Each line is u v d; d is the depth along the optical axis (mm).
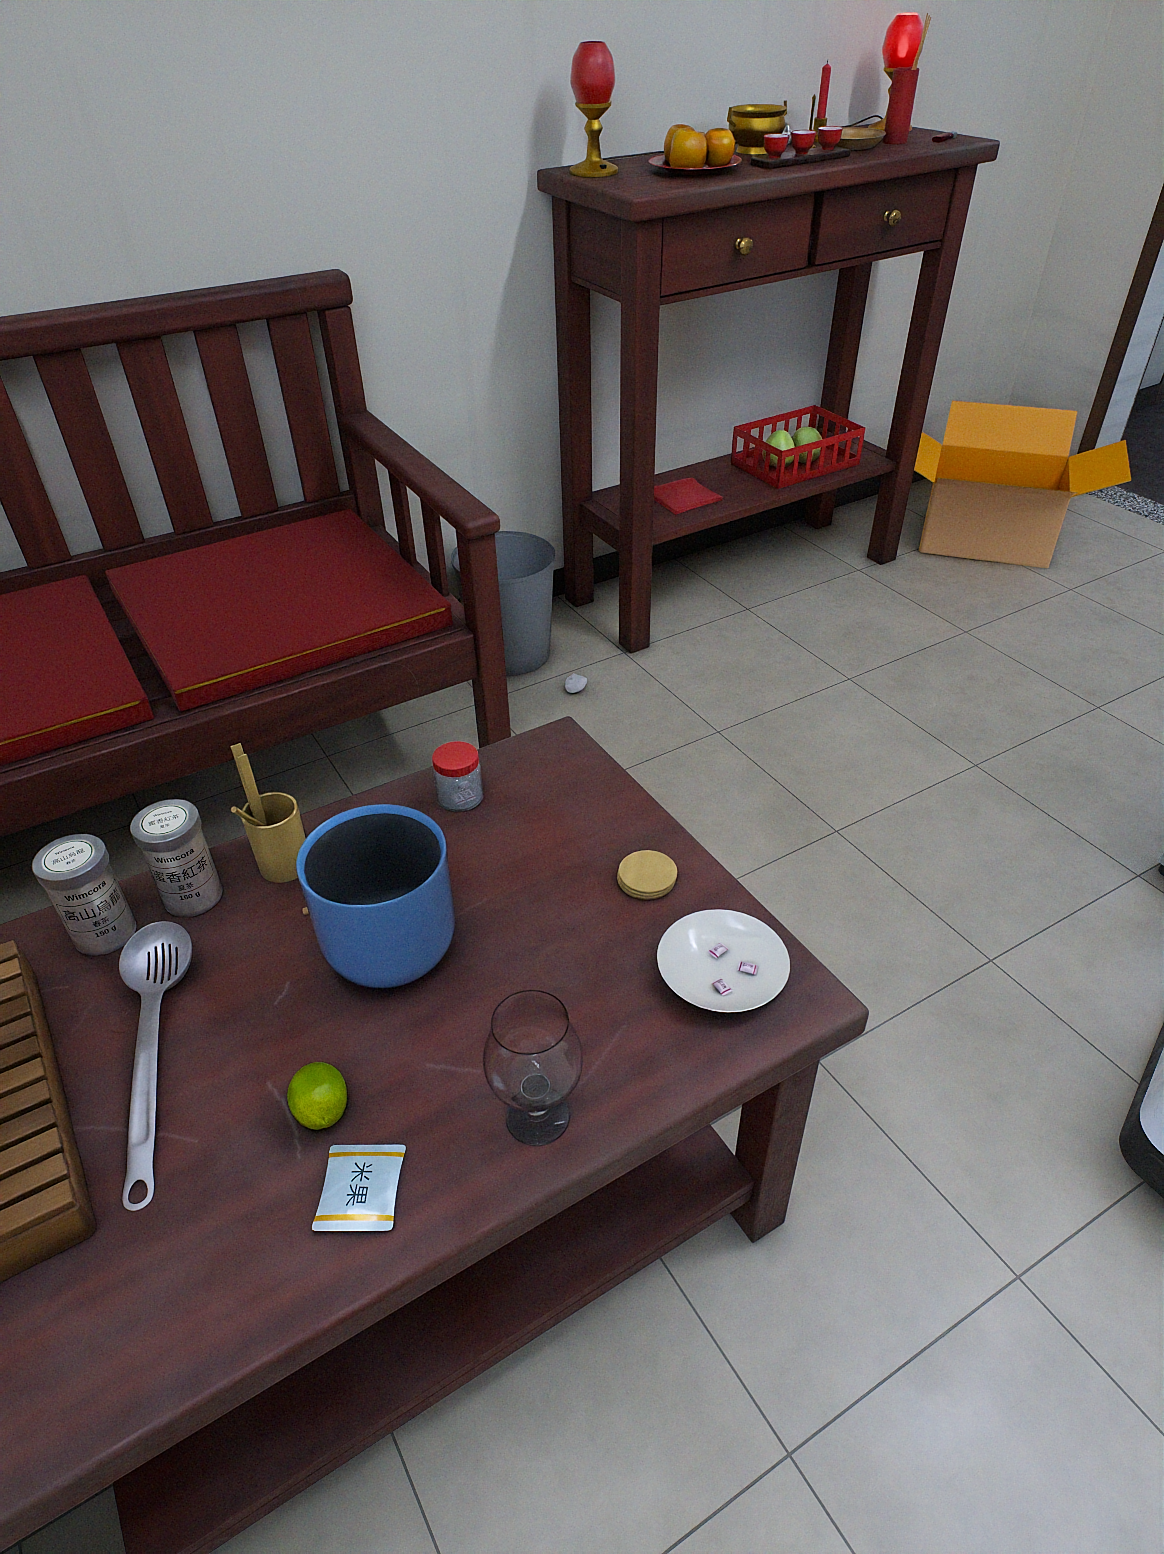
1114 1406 1276
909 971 1795
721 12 2202
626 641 2590
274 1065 1079
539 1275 1254
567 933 1213
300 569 2024
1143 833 2057
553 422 2526
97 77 1724
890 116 2260
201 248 1931
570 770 1449
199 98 1809
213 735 1751
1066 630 2644
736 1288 1385
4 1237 886
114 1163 998
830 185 2118
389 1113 1033
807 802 2145
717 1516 1193
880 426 3137
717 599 2799
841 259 2272
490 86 2041
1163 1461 1232
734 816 2114
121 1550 1182
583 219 2133
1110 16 2749
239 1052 1092
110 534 2055
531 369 2417
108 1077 1072
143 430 1984
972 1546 1171
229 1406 862
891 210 2271
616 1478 1222
